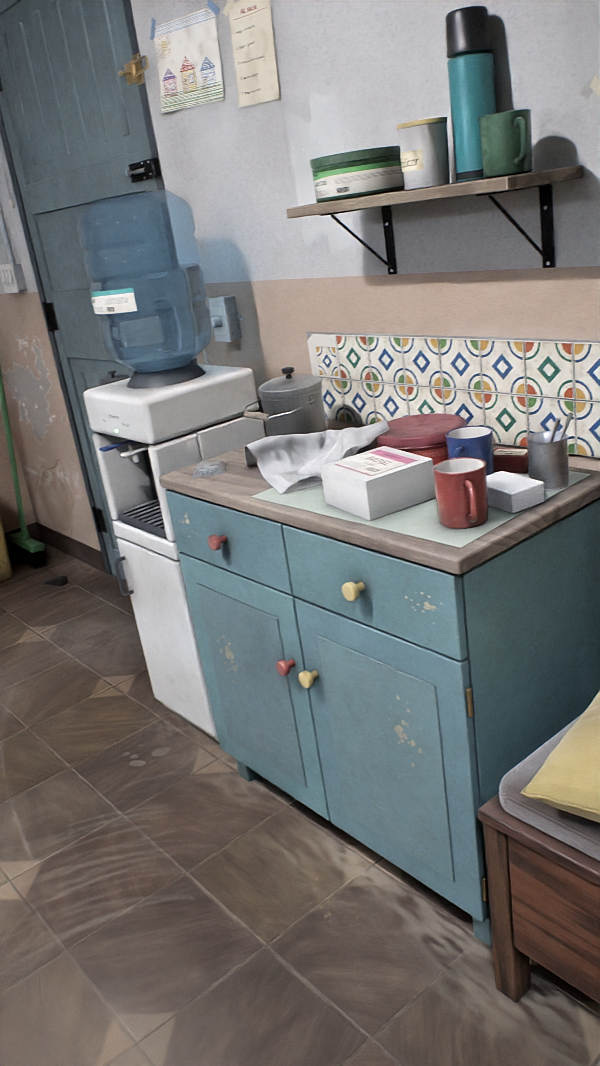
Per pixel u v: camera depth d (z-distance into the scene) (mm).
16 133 2880
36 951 1707
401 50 1568
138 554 2203
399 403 1877
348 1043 1423
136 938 1704
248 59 1881
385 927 1641
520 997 1448
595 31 1287
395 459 1482
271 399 1847
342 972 1558
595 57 1301
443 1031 1418
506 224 1526
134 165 2372
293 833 1926
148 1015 1530
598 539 1487
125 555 2270
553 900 1273
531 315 1551
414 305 1759
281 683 1752
